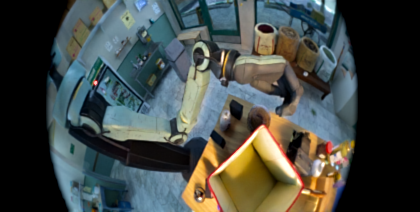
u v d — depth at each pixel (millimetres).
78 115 117
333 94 582
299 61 940
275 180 349
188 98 322
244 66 164
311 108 871
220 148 580
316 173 195
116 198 1261
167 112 2074
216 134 511
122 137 275
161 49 2793
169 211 1123
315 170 206
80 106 129
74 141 826
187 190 532
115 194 1247
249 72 165
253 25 1453
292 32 901
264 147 353
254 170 426
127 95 2055
